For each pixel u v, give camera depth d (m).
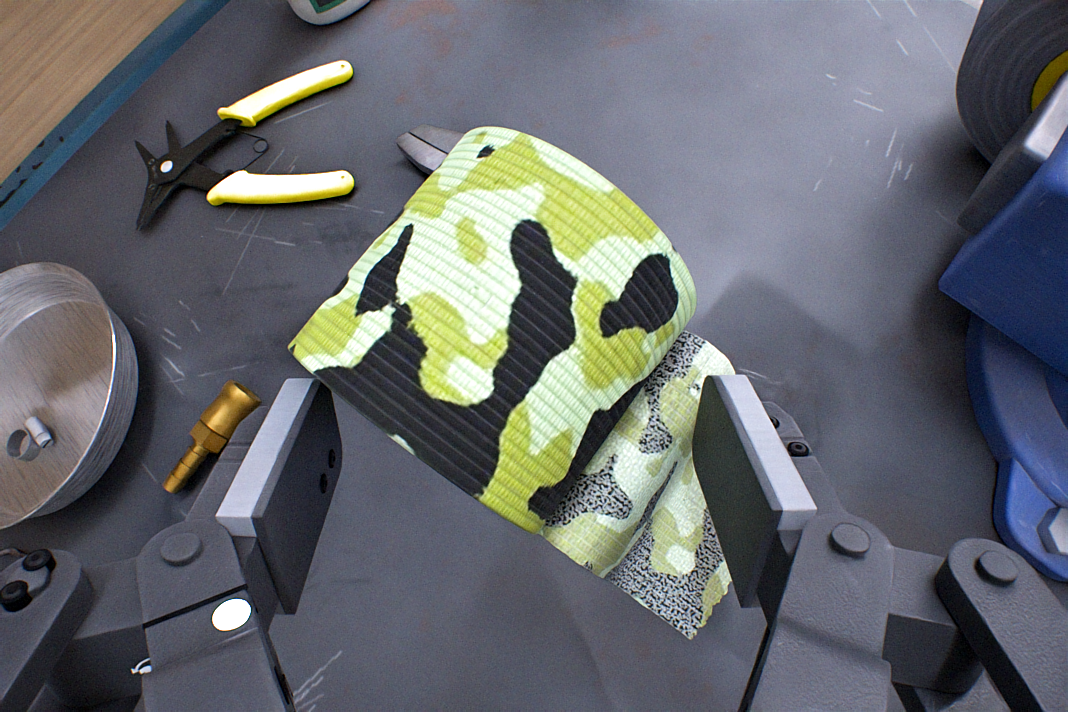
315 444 0.109
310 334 0.100
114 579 0.079
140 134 0.409
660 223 0.326
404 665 0.279
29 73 0.365
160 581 0.074
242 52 0.416
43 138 0.396
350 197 0.363
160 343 0.354
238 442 0.104
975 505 0.261
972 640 0.070
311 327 0.101
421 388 0.089
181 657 0.065
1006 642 0.066
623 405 0.108
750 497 0.094
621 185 0.337
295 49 0.408
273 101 0.383
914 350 0.286
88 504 0.330
